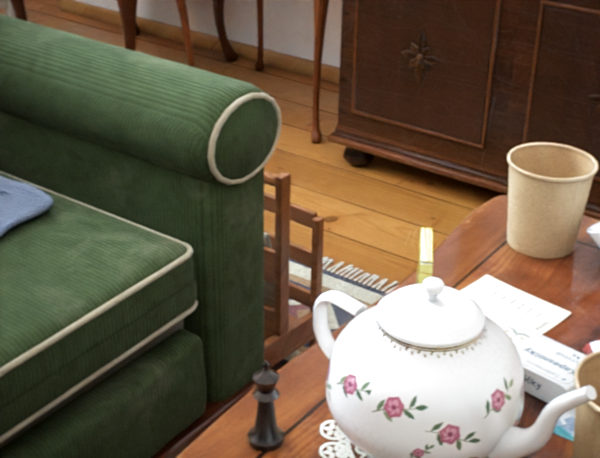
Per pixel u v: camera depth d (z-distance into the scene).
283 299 1.713
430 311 0.797
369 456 0.825
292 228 2.328
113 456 1.303
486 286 1.103
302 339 1.797
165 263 1.292
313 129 2.737
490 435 0.789
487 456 0.809
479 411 0.777
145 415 1.337
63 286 1.228
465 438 0.779
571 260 1.157
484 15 2.233
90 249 1.298
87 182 1.459
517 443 0.791
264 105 1.351
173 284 1.306
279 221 1.639
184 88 1.324
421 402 0.770
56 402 1.185
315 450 0.867
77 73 1.398
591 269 1.140
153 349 1.372
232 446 0.870
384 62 2.425
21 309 1.180
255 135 1.354
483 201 2.469
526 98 2.256
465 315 0.800
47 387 1.165
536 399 0.935
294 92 3.065
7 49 1.469
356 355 0.806
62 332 1.164
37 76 1.425
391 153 2.500
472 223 1.228
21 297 1.202
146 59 1.399
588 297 1.089
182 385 1.383
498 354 0.804
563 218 1.132
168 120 1.308
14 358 1.121
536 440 0.779
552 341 0.971
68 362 1.185
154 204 1.395
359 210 2.413
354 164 2.606
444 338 0.781
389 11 2.365
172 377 1.360
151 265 1.278
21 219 1.332
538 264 1.147
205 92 1.313
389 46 2.400
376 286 2.120
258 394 0.848
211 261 1.386
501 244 1.185
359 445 0.809
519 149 1.174
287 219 1.649
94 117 1.373
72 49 1.435
